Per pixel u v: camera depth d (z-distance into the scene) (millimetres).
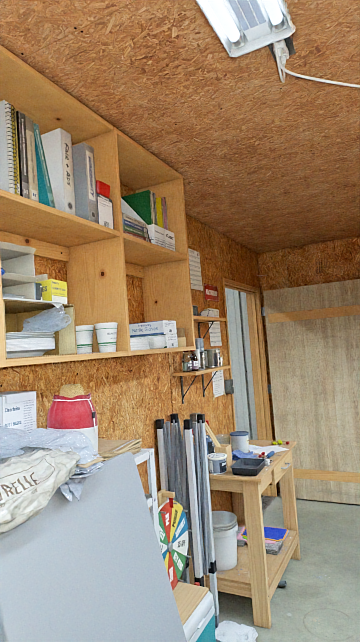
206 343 3059
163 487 2288
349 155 2187
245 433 2870
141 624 1241
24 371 1563
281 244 4112
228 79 1486
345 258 4035
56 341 1442
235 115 1724
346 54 1399
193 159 2102
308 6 1185
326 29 1279
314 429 4030
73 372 1795
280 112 1726
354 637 2176
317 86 1566
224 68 1425
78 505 1200
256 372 4322
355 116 1801
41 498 1021
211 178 2357
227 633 2181
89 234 1631
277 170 2313
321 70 1474
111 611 1166
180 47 1310
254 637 2192
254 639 2181
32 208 1302
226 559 2530
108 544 1243
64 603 1053
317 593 2572
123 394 2099
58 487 1163
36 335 1267
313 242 4126
